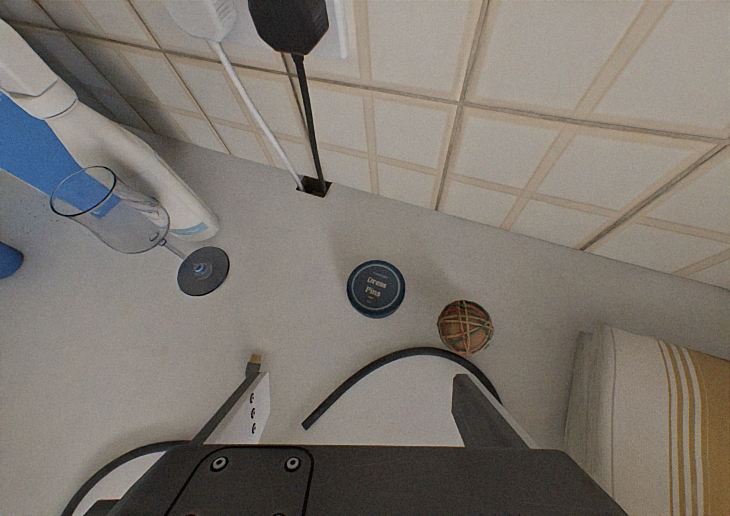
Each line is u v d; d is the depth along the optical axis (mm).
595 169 223
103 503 67
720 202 210
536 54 177
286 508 53
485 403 104
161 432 273
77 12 309
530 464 62
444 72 206
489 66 192
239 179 407
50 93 211
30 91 202
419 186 322
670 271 283
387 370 275
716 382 211
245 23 226
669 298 277
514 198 280
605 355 224
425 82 217
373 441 251
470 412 108
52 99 212
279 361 290
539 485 58
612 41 160
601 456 201
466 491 56
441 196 321
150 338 316
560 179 242
